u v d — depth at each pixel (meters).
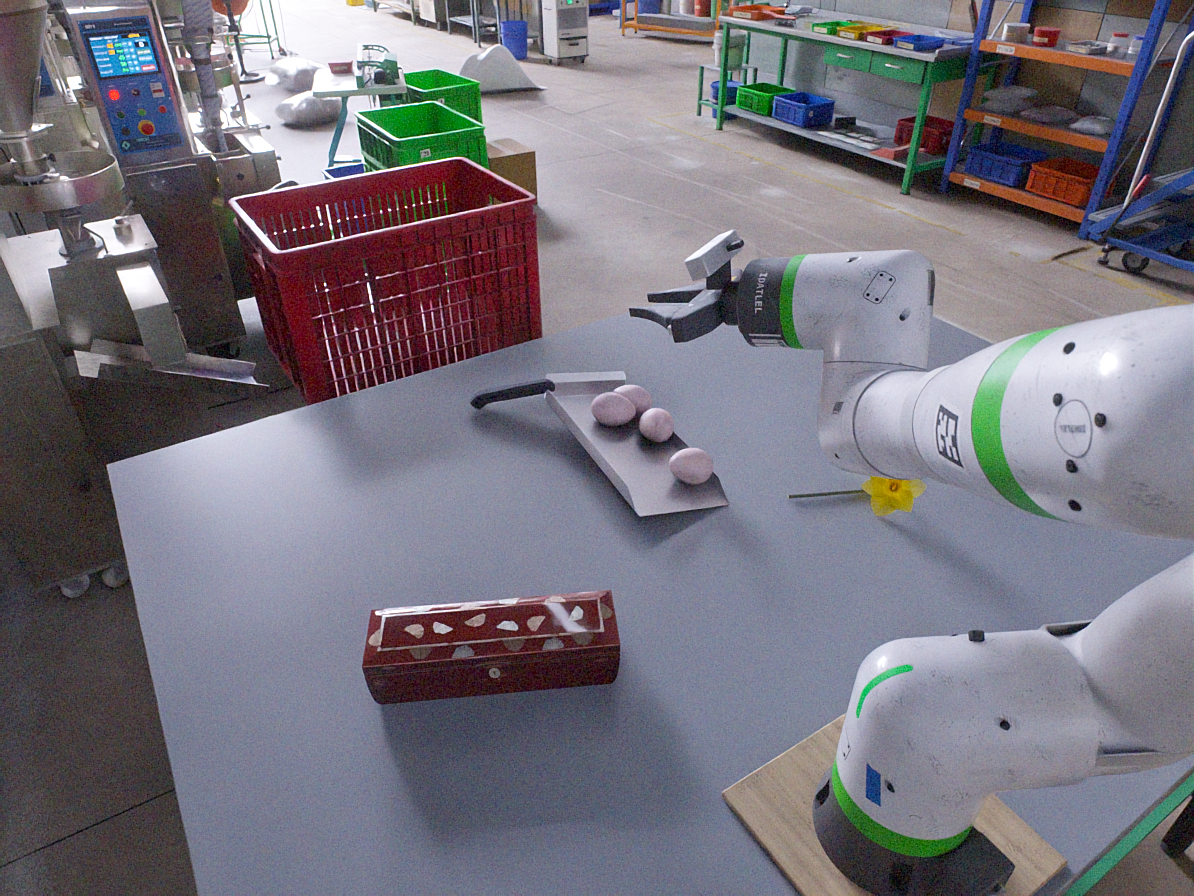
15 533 2.079
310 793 0.887
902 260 0.804
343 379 1.816
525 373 1.634
